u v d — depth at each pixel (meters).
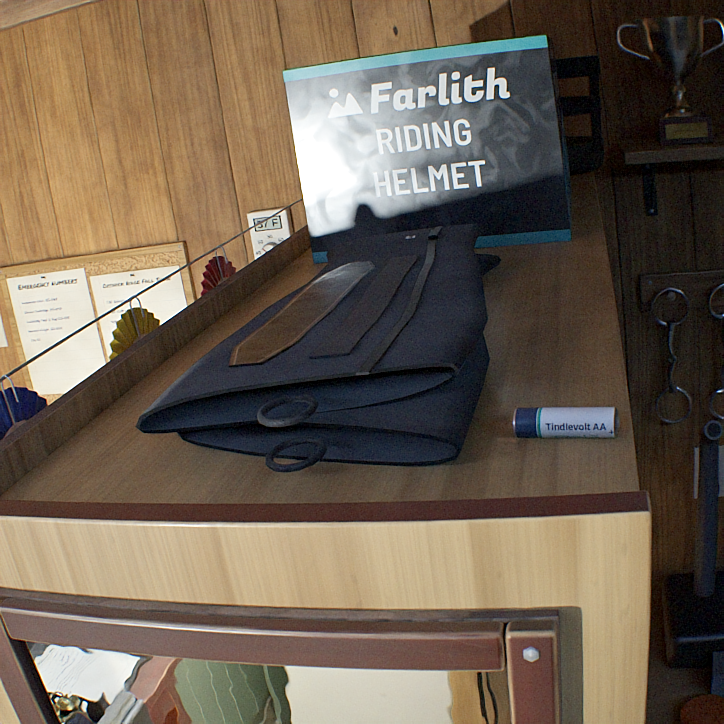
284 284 0.822
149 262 1.750
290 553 0.334
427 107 0.812
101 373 0.561
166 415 0.452
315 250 0.886
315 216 0.874
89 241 1.784
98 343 1.840
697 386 1.580
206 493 0.412
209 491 0.413
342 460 0.423
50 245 1.809
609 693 0.323
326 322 0.536
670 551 1.703
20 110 1.722
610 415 0.394
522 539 0.309
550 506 0.311
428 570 0.322
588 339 0.542
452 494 0.375
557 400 0.456
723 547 1.672
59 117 1.707
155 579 0.356
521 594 0.317
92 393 0.543
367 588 0.331
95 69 1.654
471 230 0.762
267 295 0.789
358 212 0.863
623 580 0.305
